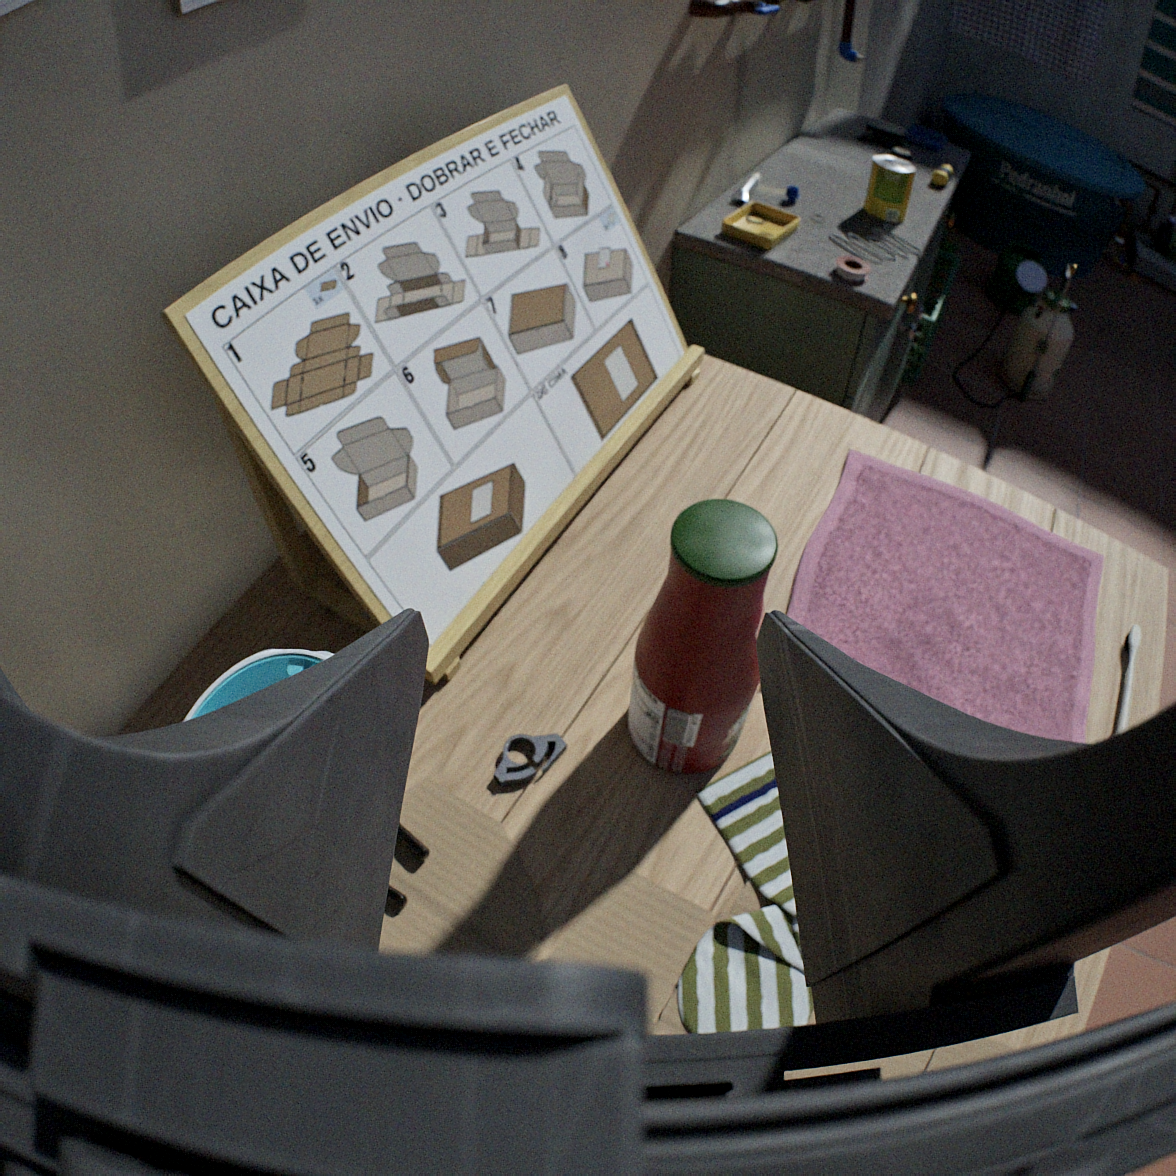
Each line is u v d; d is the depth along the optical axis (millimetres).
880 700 95
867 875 91
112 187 358
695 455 716
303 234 451
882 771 88
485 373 582
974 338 2293
